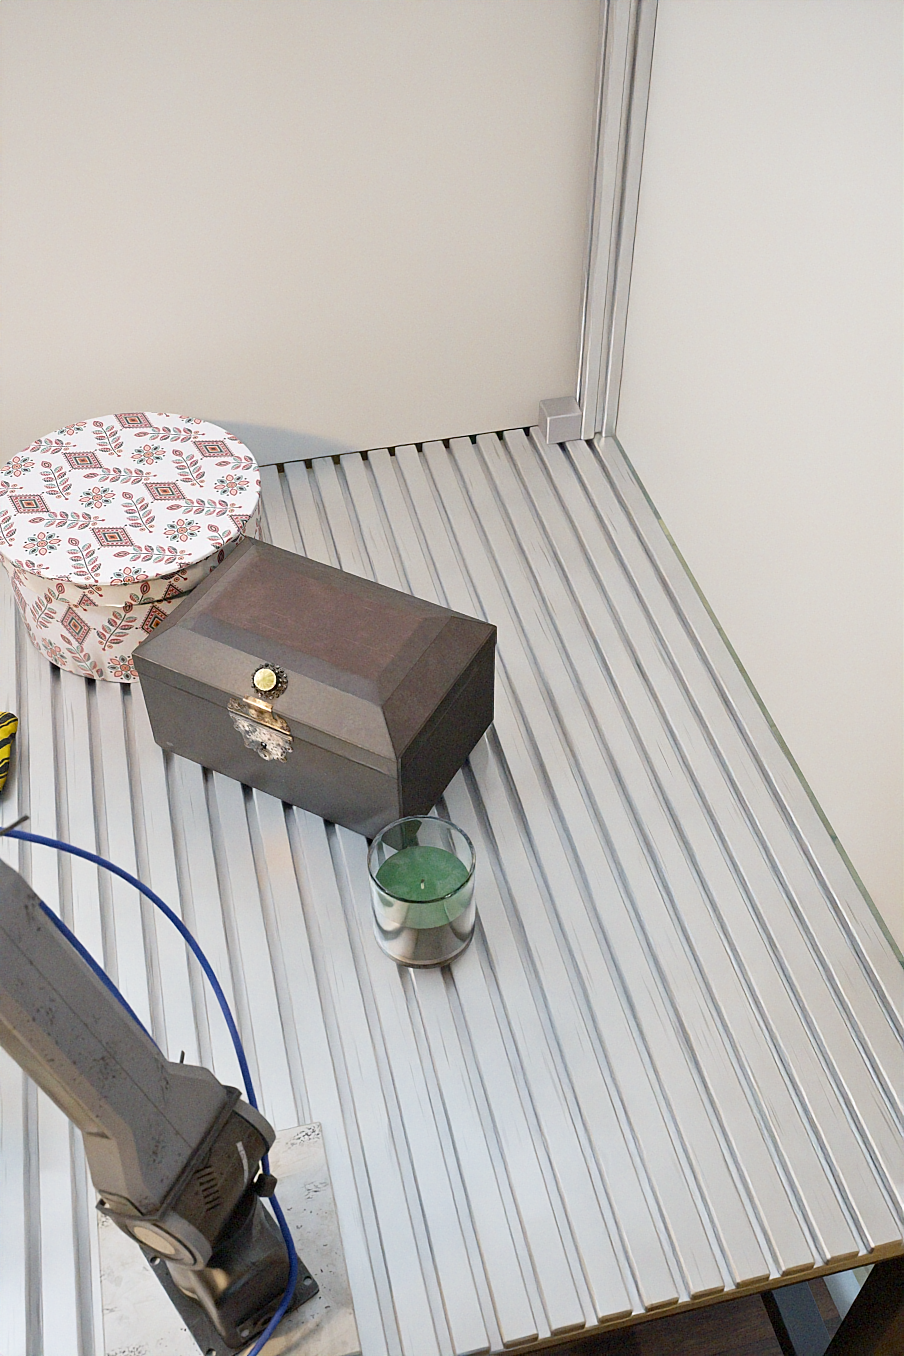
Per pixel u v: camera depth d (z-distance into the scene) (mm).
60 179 1198
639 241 1321
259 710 1059
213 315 1326
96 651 1209
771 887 1072
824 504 1025
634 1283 870
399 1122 948
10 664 1253
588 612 1298
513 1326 841
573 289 1401
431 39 1188
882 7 831
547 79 1238
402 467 1462
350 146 1239
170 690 1108
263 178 1241
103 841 1123
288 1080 958
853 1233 892
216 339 1345
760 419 1113
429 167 1271
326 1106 944
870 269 899
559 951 1032
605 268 1347
